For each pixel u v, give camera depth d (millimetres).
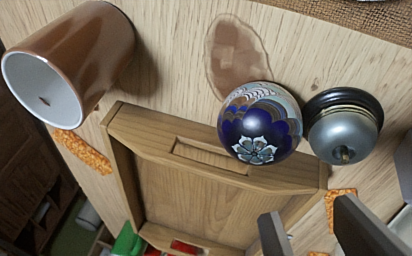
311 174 268
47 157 1978
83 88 174
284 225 337
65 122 209
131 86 286
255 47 212
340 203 95
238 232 477
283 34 197
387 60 183
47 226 2213
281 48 207
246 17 196
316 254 480
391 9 155
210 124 296
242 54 221
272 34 200
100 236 2296
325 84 218
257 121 195
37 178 1901
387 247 65
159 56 246
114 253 559
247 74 234
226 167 333
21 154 1678
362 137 200
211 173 256
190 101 279
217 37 215
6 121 1490
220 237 520
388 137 237
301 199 303
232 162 322
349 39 182
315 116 225
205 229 508
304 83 224
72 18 184
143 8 212
